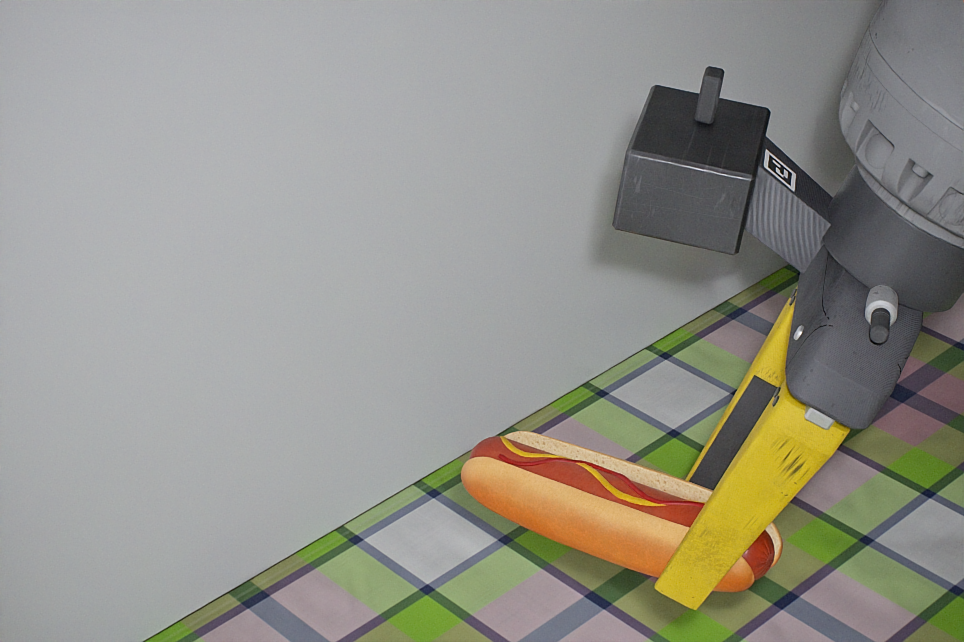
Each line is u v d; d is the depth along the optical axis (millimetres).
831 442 664
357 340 1032
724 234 654
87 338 894
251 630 1012
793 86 1240
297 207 959
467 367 1111
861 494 1102
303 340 1001
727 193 646
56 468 913
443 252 1054
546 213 1106
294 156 944
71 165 848
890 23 619
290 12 904
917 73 605
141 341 919
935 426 1158
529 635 1005
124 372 919
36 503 912
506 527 1082
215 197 917
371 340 1040
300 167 949
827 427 655
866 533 1072
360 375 1045
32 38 806
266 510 1034
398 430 1088
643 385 1201
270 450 1017
